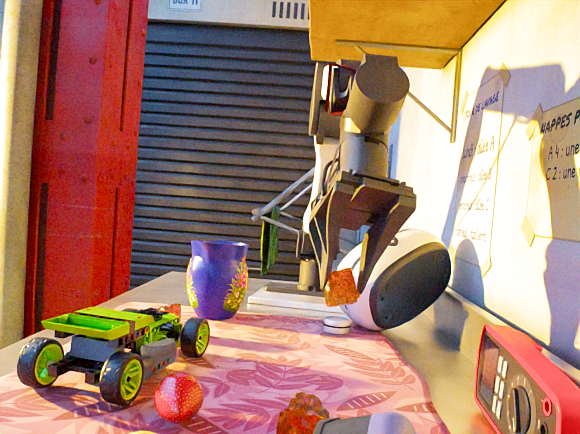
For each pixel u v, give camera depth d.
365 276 0.553
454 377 0.616
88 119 1.347
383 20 0.869
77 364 0.488
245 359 0.624
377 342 0.749
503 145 0.723
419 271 0.803
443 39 0.939
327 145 0.881
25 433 0.386
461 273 0.882
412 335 0.814
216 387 0.523
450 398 0.543
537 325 0.568
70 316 0.488
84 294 1.373
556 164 0.550
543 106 0.596
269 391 0.524
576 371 0.433
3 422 0.400
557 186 0.544
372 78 0.516
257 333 0.751
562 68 0.552
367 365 0.636
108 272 1.486
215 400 0.489
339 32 0.949
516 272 0.641
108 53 1.362
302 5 3.142
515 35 0.702
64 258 1.371
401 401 0.521
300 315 0.899
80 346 0.488
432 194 1.159
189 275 0.806
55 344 0.484
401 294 0.790
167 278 1.176
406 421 0.256
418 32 0.913
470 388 0.579
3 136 1.262
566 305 0.505
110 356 0.453
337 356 0.666
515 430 0.403
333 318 0.793
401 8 0.810
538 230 0.583
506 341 0.458
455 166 0.977
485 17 0.815
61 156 1.360
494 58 0.788
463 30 0.883
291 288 1.042
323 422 0.271
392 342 0.761
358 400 0.518
